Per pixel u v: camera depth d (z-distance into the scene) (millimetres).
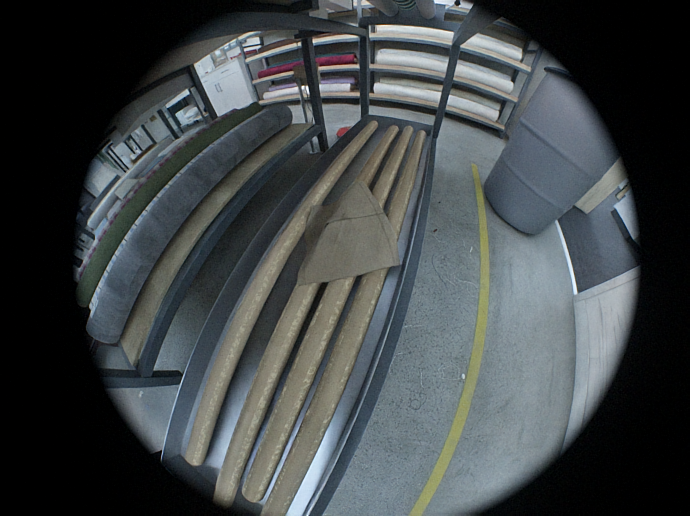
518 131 469
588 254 621
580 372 325
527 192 536
